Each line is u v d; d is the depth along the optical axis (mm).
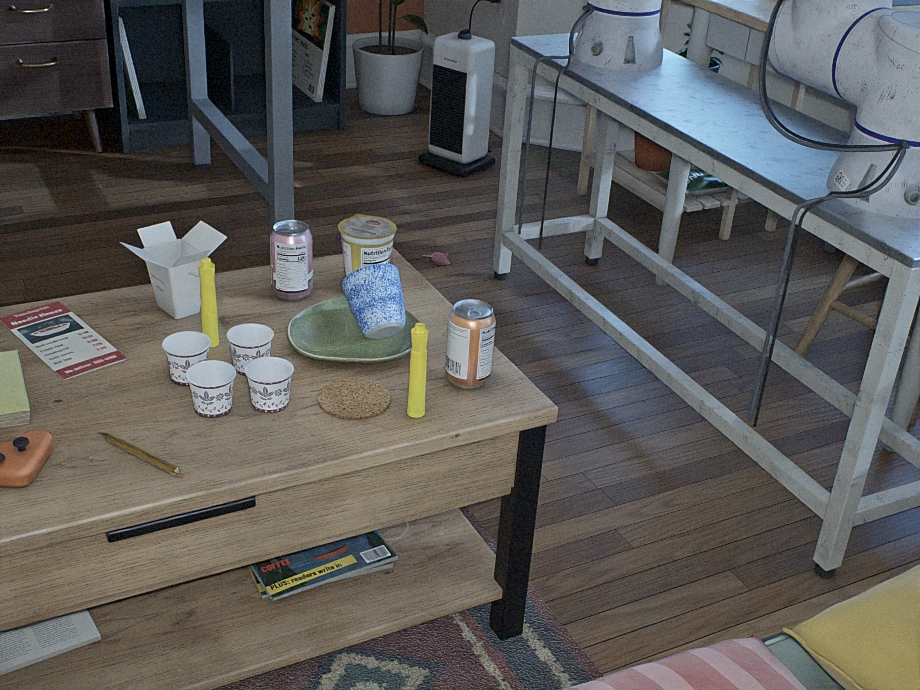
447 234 3128
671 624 1843
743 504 2136
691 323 2757
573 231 2927
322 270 1898
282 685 1674
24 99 3295
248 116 3638
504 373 1642
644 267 3018
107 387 1548
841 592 1936
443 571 1768
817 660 1127
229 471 1399
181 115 3580
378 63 3860
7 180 3274
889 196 1788
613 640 1804
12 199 3159
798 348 2613
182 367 1544
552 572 1937
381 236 1777
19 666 1544
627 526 2058
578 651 1770
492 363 1665
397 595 1715
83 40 3297
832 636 1108
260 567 1731
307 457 1435
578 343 2637
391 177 3471
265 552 1481
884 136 1773
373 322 1640
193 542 1419
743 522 2088
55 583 1353
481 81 3411
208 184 3337
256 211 3187
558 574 1933
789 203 1878
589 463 2222
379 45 3950
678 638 1817
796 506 2140
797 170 1955
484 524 2038
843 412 2238
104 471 1384
